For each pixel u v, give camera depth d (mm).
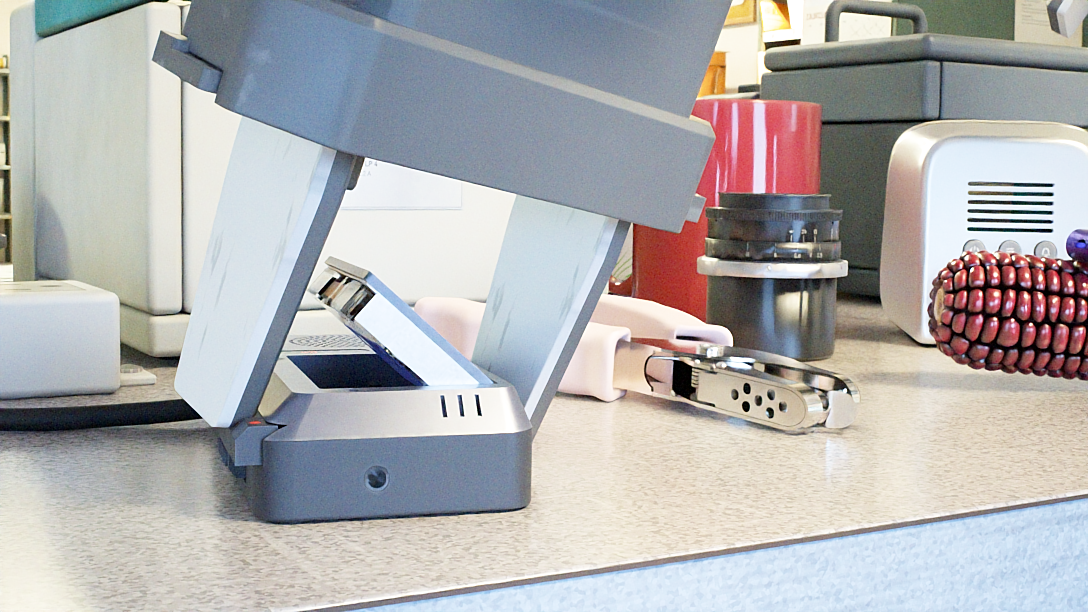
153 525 275
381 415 284
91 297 425
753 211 523
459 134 272
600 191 299
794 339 527
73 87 565
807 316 528
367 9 261
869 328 651
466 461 287
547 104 282
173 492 304
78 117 559
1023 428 397
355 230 514
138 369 455
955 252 579
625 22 290
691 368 460
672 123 305
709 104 595
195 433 371
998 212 600
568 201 295
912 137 599
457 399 290
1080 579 320
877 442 374
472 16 268
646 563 259
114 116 511
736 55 5141
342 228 512
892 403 438
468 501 288
